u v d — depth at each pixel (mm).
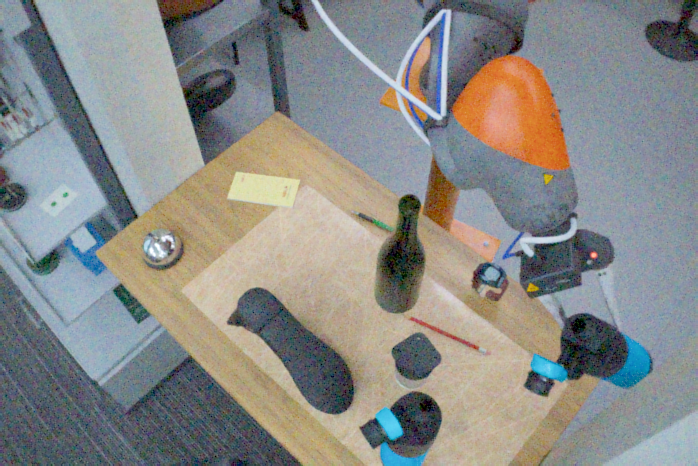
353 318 1101
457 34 727
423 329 1087
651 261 2283
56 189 1377
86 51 892
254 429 1959
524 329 1085
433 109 748
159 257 1135
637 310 2170
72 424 1961
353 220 1215
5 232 1647
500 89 648
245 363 1057
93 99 1016
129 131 1069
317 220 1216
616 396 1994
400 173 2524
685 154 2581
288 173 1283
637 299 2194
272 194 1246
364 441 980
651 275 2249
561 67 2880
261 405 1016
